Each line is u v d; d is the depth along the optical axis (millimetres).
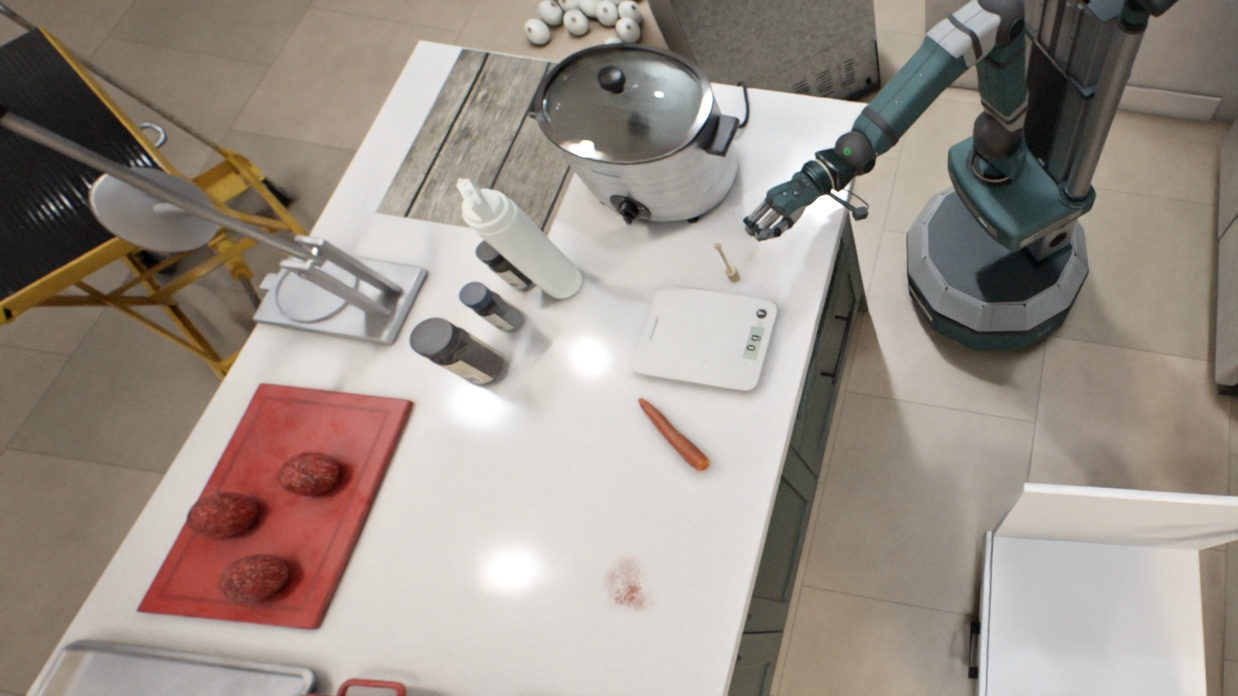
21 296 1465
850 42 2200
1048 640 1621
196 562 989
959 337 2025
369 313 1124
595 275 1170
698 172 1107
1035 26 1348
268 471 1035
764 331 1115
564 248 1188
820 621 1843
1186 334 2142
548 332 1132
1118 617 1640
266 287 1139
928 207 2037
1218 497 1137
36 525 1923
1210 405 2061
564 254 1121
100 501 1946
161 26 2536
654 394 1096
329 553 994
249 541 999
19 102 1625
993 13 1124
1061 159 1513
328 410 1069
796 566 1718
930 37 1108
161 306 1991
